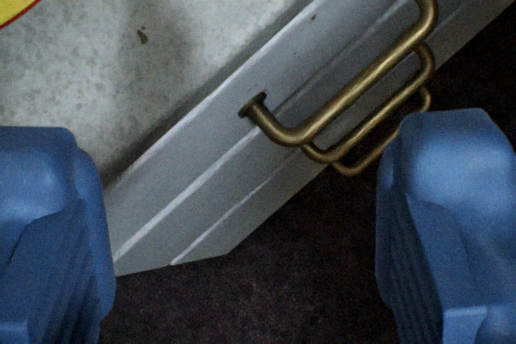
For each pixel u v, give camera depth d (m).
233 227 0.978
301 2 0.445
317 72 0.659
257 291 1.296
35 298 0.144
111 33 0.444
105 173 0.447
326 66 0.659
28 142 0.160
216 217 0.842
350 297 1.280
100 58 0.444
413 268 0.155
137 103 0.441
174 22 0.440
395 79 0.932
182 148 0.542
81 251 0.164
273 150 0.766
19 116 0.448
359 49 0.674
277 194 1.012
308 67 0.603
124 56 0.442
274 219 1.297
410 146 0.159
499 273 0.144
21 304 0.143
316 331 1.284
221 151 0.625
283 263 1.293
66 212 0.159
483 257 0.146
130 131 0.441
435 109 1.274
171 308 1.311
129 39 0.442
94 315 0.172
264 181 0.884
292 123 0.727
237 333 1.298
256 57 0.499
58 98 0.446
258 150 0.718
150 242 0.713
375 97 0.936
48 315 0.147
